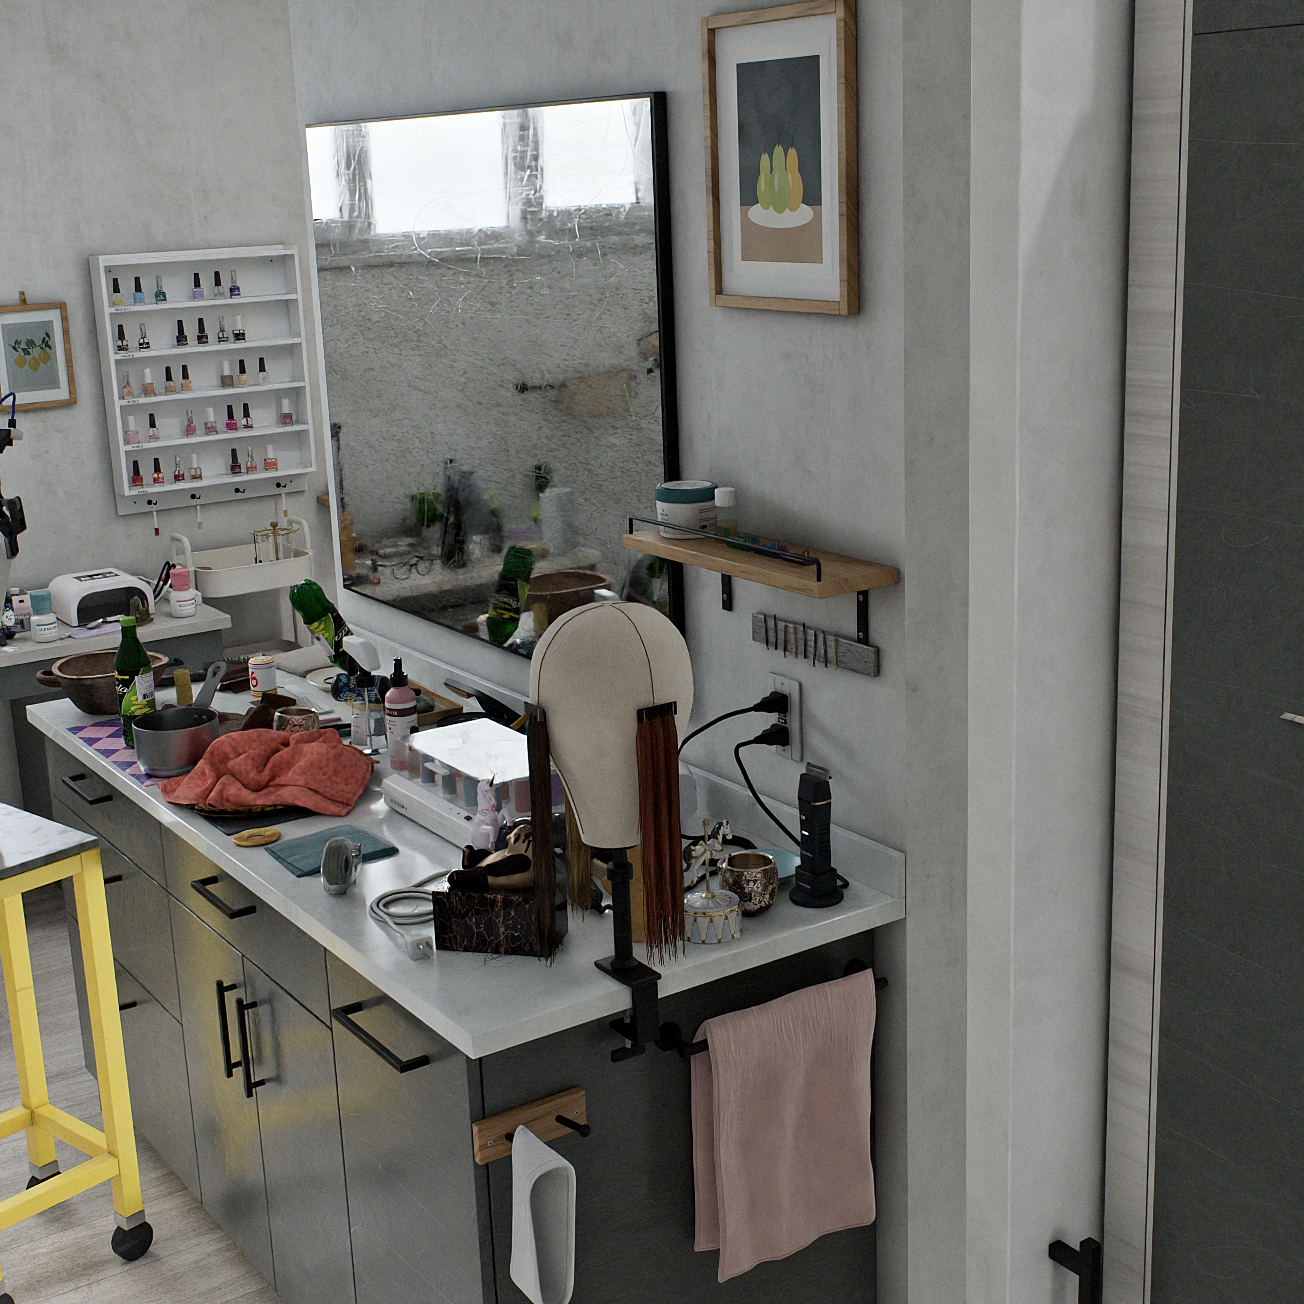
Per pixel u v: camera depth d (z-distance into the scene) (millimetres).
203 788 2883
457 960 2309
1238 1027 1078
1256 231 974
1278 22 941
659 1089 2363
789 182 2386
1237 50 964
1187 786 1079
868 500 2377
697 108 2534
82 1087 3861
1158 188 1034
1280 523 993
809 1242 2450
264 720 3312
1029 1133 1166
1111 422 1086
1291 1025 1046
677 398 2693
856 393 2361
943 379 2318
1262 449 994
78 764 3375
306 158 3598
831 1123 2447
